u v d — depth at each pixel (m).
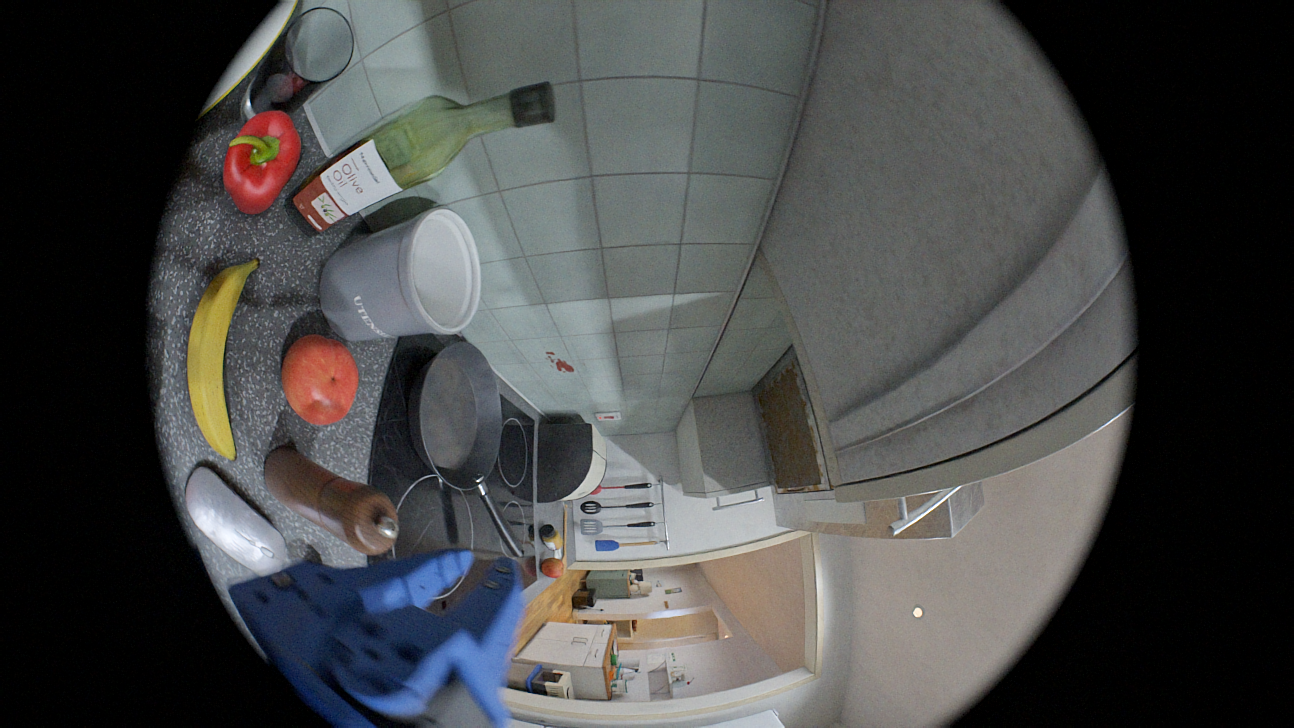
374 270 0.164
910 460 0.121
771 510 1.110
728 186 0.268
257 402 0.076
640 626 3.028
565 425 0.870
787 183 0.250
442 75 0.126
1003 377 0.058
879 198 0.135
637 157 0.236
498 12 0.093
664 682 1.208
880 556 0.720
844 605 0.764
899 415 0.127
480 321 0.440
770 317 0.504
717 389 0.836
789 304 0.289
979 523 0.303
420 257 0.261
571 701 0.582
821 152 0.182
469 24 0.094
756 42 0.131
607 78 0.165
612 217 0.298
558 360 0.585
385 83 0.106
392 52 0.083
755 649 1.508
